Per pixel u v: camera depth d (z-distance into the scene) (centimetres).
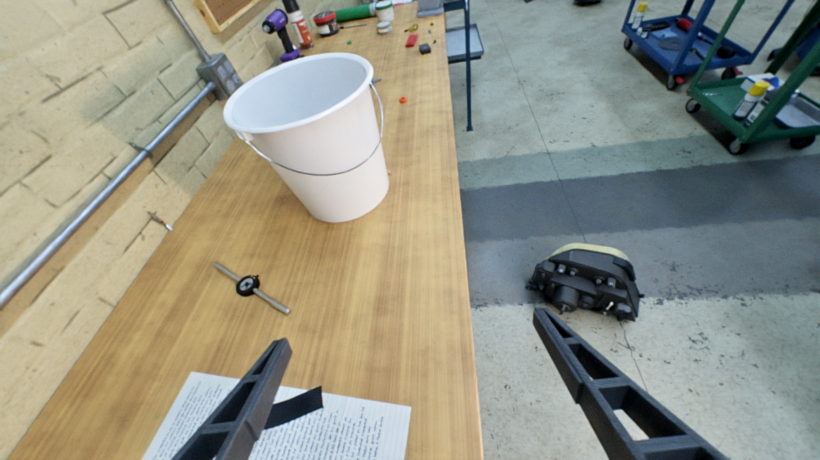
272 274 60.6
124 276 64.8
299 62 61.4
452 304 49.9
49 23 55.7
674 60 220.9
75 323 56.0
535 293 141.1
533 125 223.1
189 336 54.7
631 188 170.5
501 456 105.7
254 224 71.1
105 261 61.5
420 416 40.5
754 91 157.9
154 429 45.4
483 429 111.5
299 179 55.3
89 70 61.4
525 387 117.7
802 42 209.6
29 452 46.4
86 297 58.0
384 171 66.7
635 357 117.7
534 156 201.4
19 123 50.8
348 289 55.2
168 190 76.3
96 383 51.9
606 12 328.9
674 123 198.4
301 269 60.1
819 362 107.1
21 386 48.7
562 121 220.2
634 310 121.9
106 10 65.4
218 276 62.7
